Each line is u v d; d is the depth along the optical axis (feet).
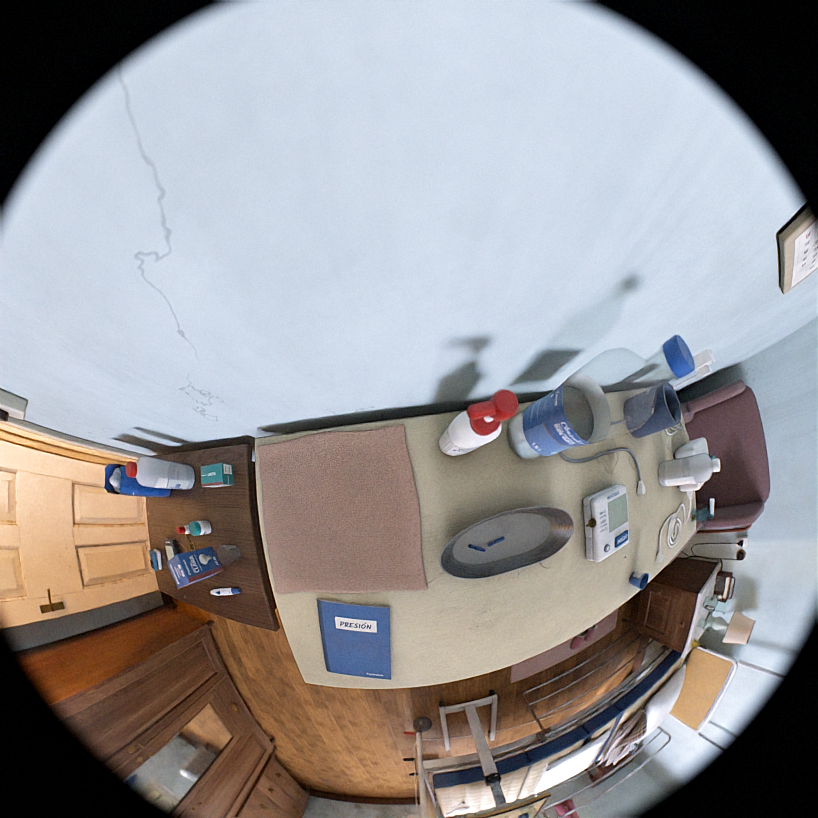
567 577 1.004
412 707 2.212
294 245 0.309
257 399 0.907
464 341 0.735
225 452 1.346
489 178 0.216
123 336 0.278
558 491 1.164
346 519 1.123
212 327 0.431
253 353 0.595
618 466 1.191
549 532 1.092
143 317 0.278
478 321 0.630
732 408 1.053
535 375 1.087
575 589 0.972
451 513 1.146
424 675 0.839
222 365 0.600
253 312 0.440
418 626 0.959
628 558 0.988
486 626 0.945
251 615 1.017
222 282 0.323
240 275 0.328
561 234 0.305
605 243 0.291
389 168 0.202
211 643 2.119
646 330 0.618
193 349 0.474
